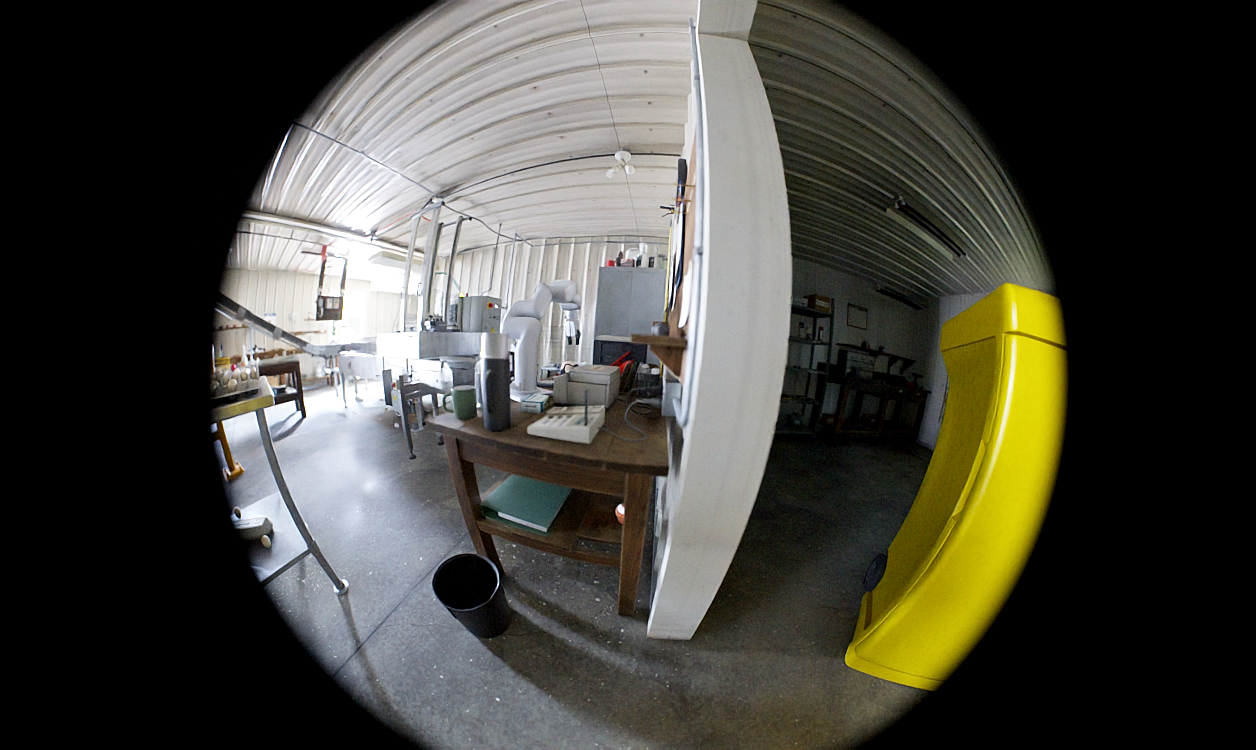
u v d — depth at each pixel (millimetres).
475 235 2480
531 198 1827
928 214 684
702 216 396
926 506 409
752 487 424
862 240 1582
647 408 916
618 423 733
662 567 540
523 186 1601
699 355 411
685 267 639
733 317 379
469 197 1589
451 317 2199
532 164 1312
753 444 410
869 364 2454
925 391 1994
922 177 481
